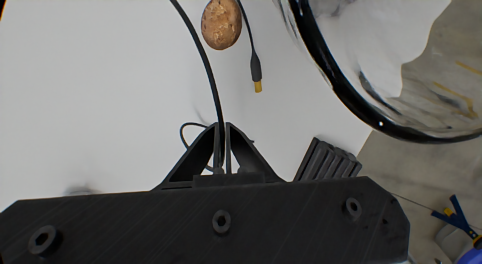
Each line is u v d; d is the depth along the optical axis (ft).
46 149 0.822
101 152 0.867
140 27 0.699
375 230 0.169
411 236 6.039
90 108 0.784
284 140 1.001
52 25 0.657
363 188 0.193
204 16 0.628
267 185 0.180
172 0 0.348
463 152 4.814
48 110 0.762
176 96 0.821
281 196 0.175
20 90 0.718
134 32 0.703
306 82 0.892
